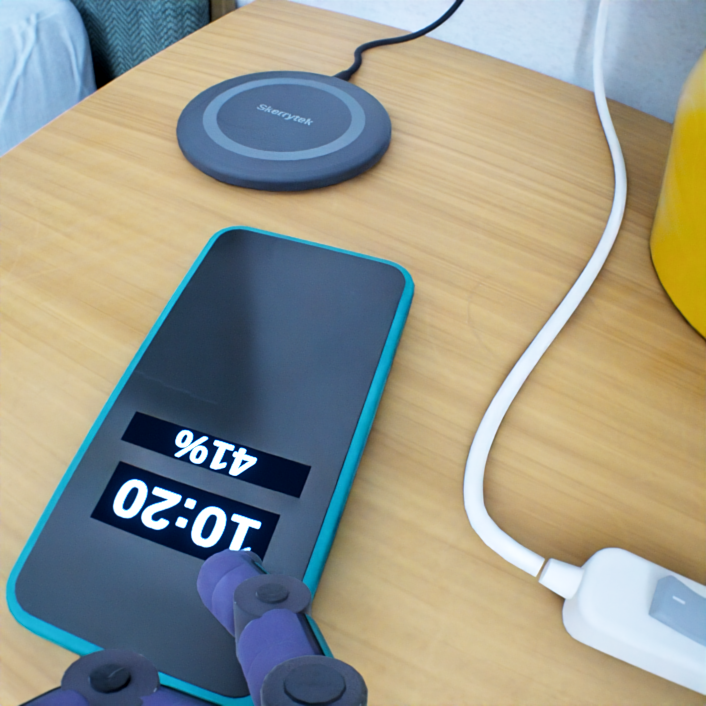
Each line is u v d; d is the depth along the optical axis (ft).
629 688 0.485
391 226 0.824
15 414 0.617
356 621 0.518
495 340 0.717
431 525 0.576
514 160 0.942
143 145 0.912
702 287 0.692
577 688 0.486
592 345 0.722
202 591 0.346
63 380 0.647
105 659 0.229
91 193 0.838
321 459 0.575
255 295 0.691
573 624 0.497
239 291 0.693
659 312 0.764
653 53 1.060
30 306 0.707
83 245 0.773
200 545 0.516
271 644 0.284
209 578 0.344
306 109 0.935
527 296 0.763
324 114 0.928
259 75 0.997
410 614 0.524
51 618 0.465
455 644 0.509
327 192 0.860
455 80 1.091
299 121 0.911
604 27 0.986
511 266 0.793
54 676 0.464
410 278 0.724
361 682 0.256
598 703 0.477
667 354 0.722
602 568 0.501
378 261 0.736
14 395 0.630
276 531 0.529
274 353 0.644
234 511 0.537
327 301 0.692
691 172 0.648
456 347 0.707
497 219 0.849
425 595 0.535
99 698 0.208
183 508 0.535
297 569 0.510
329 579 0.539
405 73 1.093
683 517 0.590
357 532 0.568
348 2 1.295
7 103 1.079
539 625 0.521
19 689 0.453
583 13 1.076
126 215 0.811
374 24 1.226
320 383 0.625
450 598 0.534
